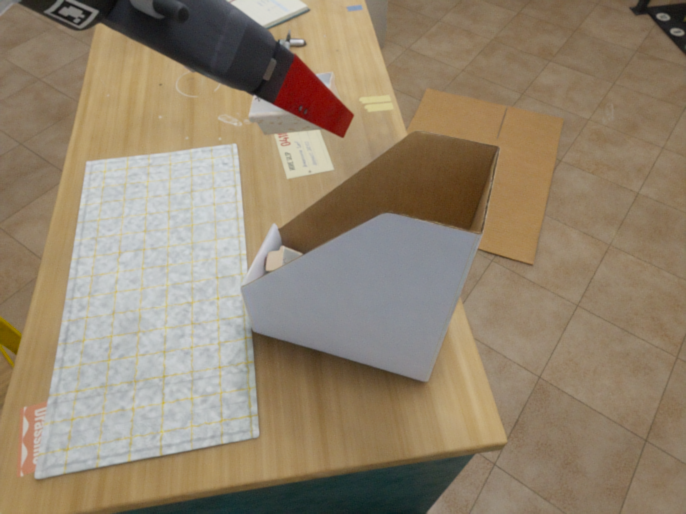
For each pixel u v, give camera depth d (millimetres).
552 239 1954
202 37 215
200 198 839
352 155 906
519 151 2227
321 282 533
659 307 1782
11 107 2391
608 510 1413
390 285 496
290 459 605
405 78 2540
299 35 1124
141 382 656
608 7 2907
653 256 1909
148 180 862
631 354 1679
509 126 2319
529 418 1555
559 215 2024
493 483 1448
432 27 2802
